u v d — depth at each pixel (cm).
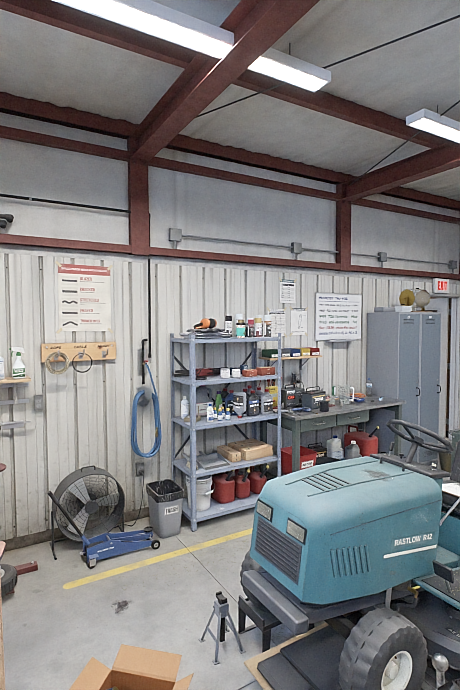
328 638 214.2
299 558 171.7
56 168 325.4
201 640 228.5
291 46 250.3
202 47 221.7
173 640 229.1
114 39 227.4
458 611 206.0
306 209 450.3
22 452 321.3
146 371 367.2
